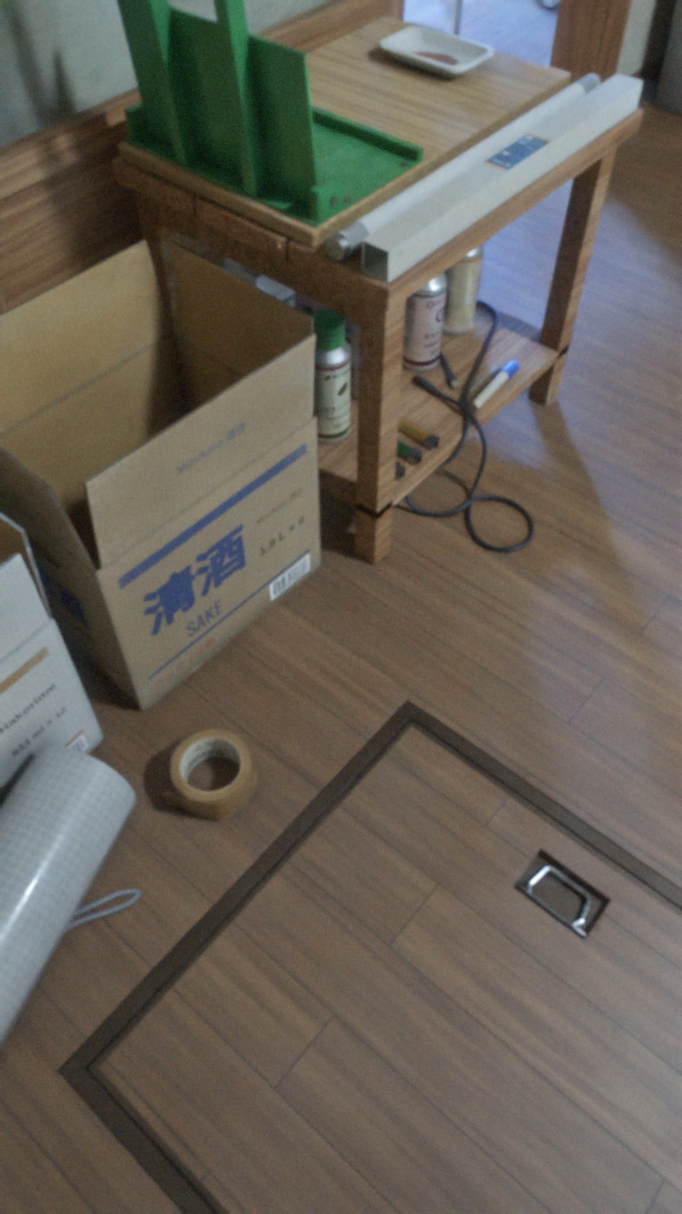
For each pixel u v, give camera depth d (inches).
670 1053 39.25
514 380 60.05
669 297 74.10
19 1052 39.49
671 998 40.64
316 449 48.75
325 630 53.48
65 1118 37.90
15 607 37.65
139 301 48.74
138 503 39.63
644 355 69.40
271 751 48.53
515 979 41.20
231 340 48.32
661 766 47.77
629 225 81.02
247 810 46.43
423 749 48.54
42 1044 39.68
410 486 54.48
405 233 39.91
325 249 41.91
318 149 45.89
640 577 55.77
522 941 42.25
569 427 64.37
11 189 45.26
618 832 45.52
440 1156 36.96
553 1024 40.01
